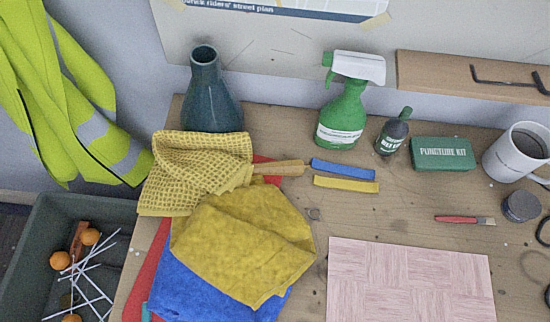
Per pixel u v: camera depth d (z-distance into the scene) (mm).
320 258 625
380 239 643
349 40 556
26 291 1102
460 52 552
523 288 613
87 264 1249
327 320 581
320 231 646
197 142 632
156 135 630
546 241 651
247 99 765
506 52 541
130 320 570
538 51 534
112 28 633
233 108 634
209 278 554
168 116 744
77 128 695
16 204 1569
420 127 750
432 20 508
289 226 594
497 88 530
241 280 555
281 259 551
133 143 845
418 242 643
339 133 663
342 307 590
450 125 754
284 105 768
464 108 714
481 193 688
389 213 665
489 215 669
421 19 509
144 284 595
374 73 540
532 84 530
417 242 643
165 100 802
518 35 513
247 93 747
